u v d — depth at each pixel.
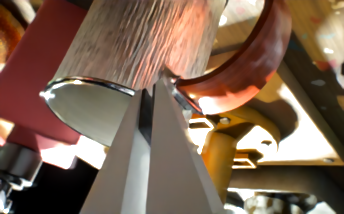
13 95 0.294
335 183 0.513
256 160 0.442
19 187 0.303
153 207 0.088
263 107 0.369
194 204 0.082
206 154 0.396
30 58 0.310
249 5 0.287
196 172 0.091
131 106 0.149
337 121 0.386
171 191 0.090
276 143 0.391
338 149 0.406
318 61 0.318
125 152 0.118
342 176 0.489
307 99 0.357
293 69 0.336
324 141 0.391
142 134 0.134
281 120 0.380
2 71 0.300
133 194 0.105
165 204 0.087
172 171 0.097
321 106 0.372
